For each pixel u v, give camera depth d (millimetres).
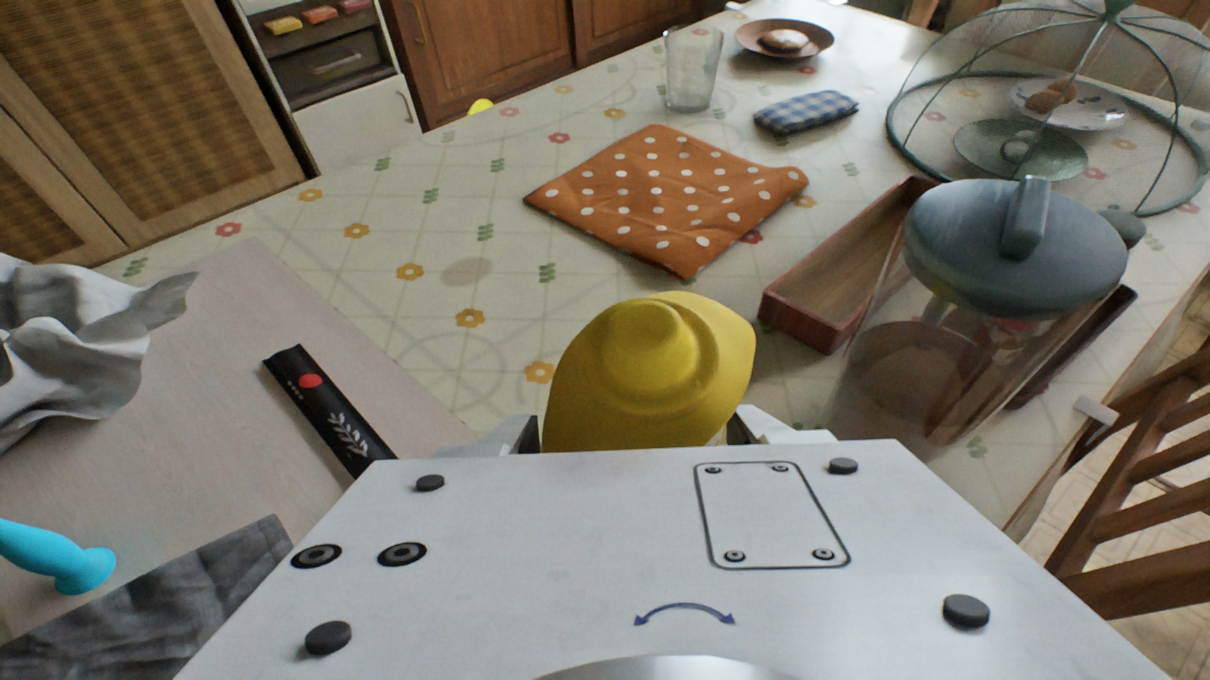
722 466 147
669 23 2357
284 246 654
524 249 649
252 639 94
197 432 504
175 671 386
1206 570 386
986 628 90
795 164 747
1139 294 602
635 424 191
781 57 895
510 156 761
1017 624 91
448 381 537
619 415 188
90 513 459
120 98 1365
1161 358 680
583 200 692
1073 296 263
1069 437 498
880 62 916
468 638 92
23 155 1316
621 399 180
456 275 624
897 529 117
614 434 195
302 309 593
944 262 276
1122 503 590
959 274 272
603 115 823
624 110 831
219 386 534
